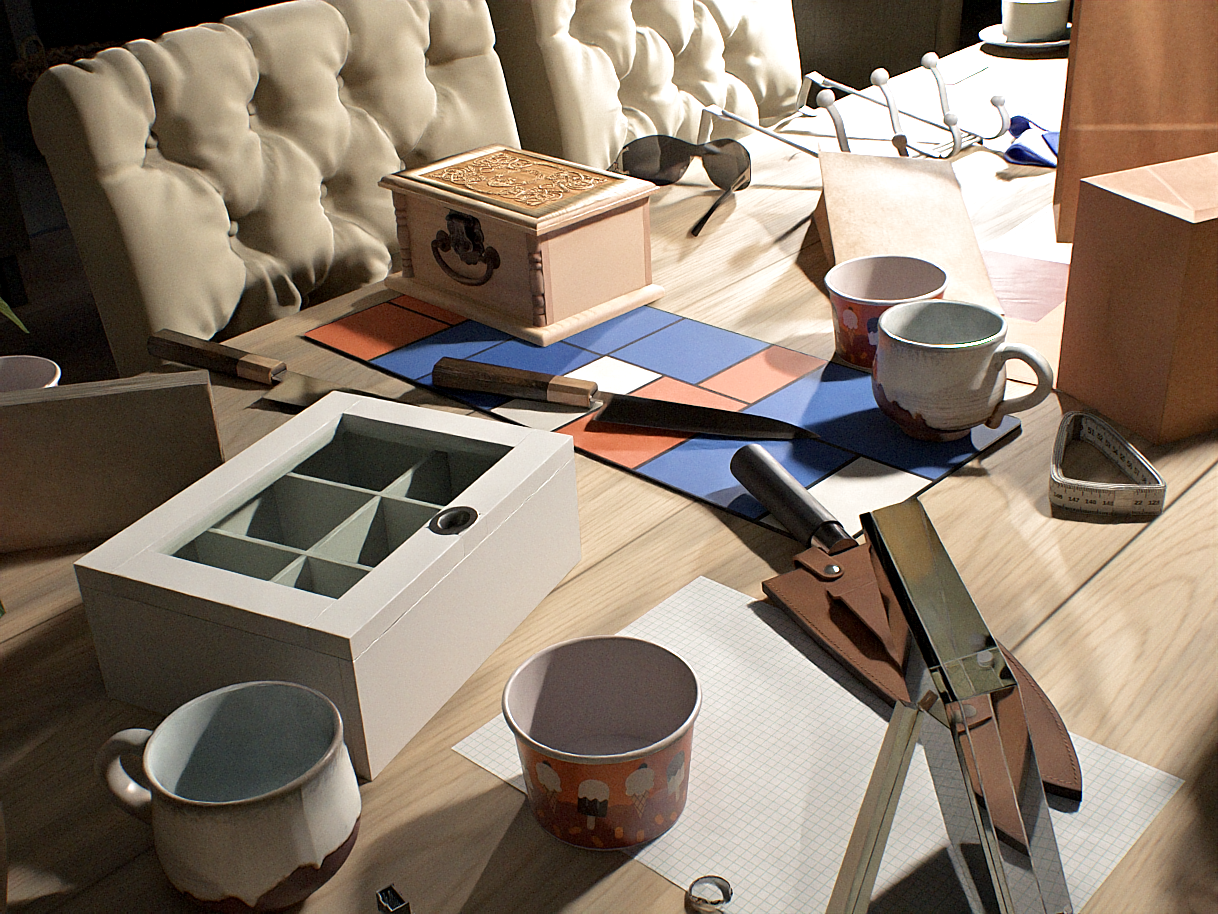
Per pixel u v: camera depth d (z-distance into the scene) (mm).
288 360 1218
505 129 1577
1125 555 883
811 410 1075
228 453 1070
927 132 1713
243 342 1258
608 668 732
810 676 791
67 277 3714
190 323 1328
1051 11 1986
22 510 944
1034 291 1258
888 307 1103
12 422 914
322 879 640
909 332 1045
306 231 1413
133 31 4836
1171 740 732
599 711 741
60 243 3957
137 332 1320
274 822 614
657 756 657
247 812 606
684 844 682
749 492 970
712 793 712
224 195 1355
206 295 1338
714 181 1570
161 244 1293
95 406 918
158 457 942
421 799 720
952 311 1037
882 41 2476
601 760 644
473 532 782
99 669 835
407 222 1318
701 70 1867
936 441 1019
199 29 1339
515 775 731
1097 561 879
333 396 939
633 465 1013
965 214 1344
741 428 1047
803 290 1295
